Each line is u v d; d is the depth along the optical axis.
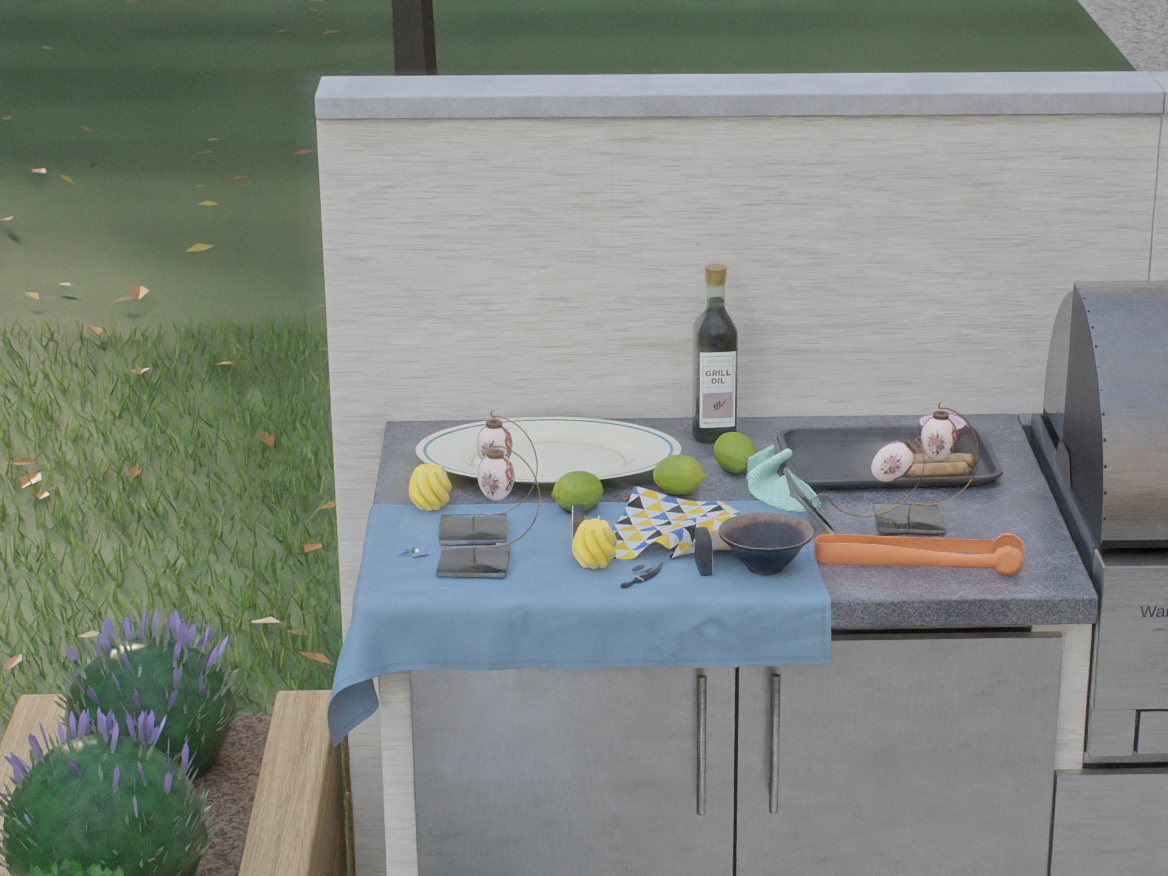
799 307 3.925
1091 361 3.492
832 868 3.566
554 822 3.519
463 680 3.431
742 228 3.873
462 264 3.875
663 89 3.802
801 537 3.466
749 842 3.544
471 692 3.439
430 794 3.494
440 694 3.438
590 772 3.492
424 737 3.461
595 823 3.523
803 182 3.850
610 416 3.978
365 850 4.250
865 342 3.951
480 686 3.436
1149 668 3.465
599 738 3.473
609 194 3.844
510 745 3.471
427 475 3.620
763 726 3.477
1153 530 3.441
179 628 4.093
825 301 3.923
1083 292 3.563
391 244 3.859
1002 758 3.512
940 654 3.448
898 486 3.726
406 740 3.485
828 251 3.893
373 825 4.233
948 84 3.837
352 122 3.785
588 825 3.523
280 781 3.970
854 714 3.476
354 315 3.898
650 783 3.503
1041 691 3.476
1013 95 3.801
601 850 3.539
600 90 3.795
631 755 3.485
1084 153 3.852
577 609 3.368
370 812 4.223
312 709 4.185
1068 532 3.589
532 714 3.455
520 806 3.507
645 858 3.547
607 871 3.552
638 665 3.399
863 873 3.571
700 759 3.443
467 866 3.539
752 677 3.448
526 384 3.952
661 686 3.448
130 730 3.635
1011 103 3.806
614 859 3.545
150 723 3.694
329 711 3.360
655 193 3.847
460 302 3.898
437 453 3.780
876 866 3.568
